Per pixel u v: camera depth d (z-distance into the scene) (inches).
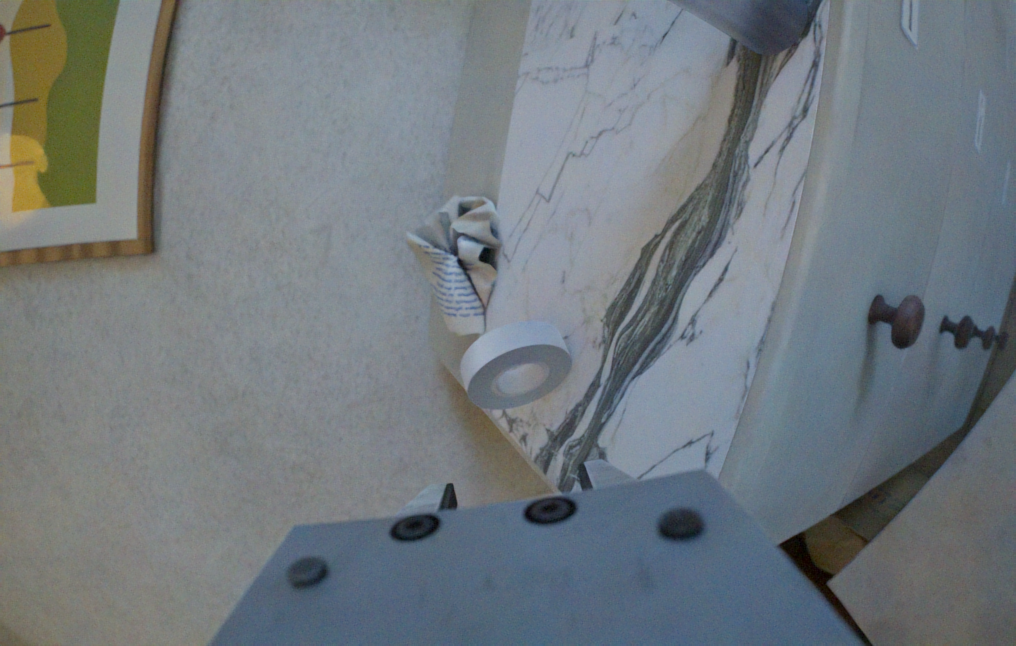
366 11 16.61
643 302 10.24
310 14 15.52
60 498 17.09
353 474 26.19
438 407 27.24
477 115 17.80
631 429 10.82
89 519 18.41
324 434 24.35
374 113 19.06
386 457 26.85
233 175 17.11
